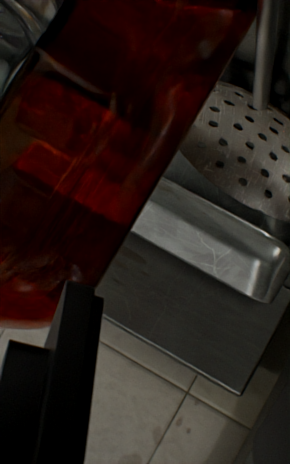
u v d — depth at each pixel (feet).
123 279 2.762
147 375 2.827
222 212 1.896
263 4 1.104
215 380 2.679
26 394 0.432
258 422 2.577
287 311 2.861
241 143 1.678
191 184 1.945
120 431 2.787
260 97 1.379
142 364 2.836
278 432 0.509
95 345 0.441
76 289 0.463
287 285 2.728
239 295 2.737
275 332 2.714
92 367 0.429
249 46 1.353
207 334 2.711
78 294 0.460
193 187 1.943
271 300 2.484
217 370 2.684
